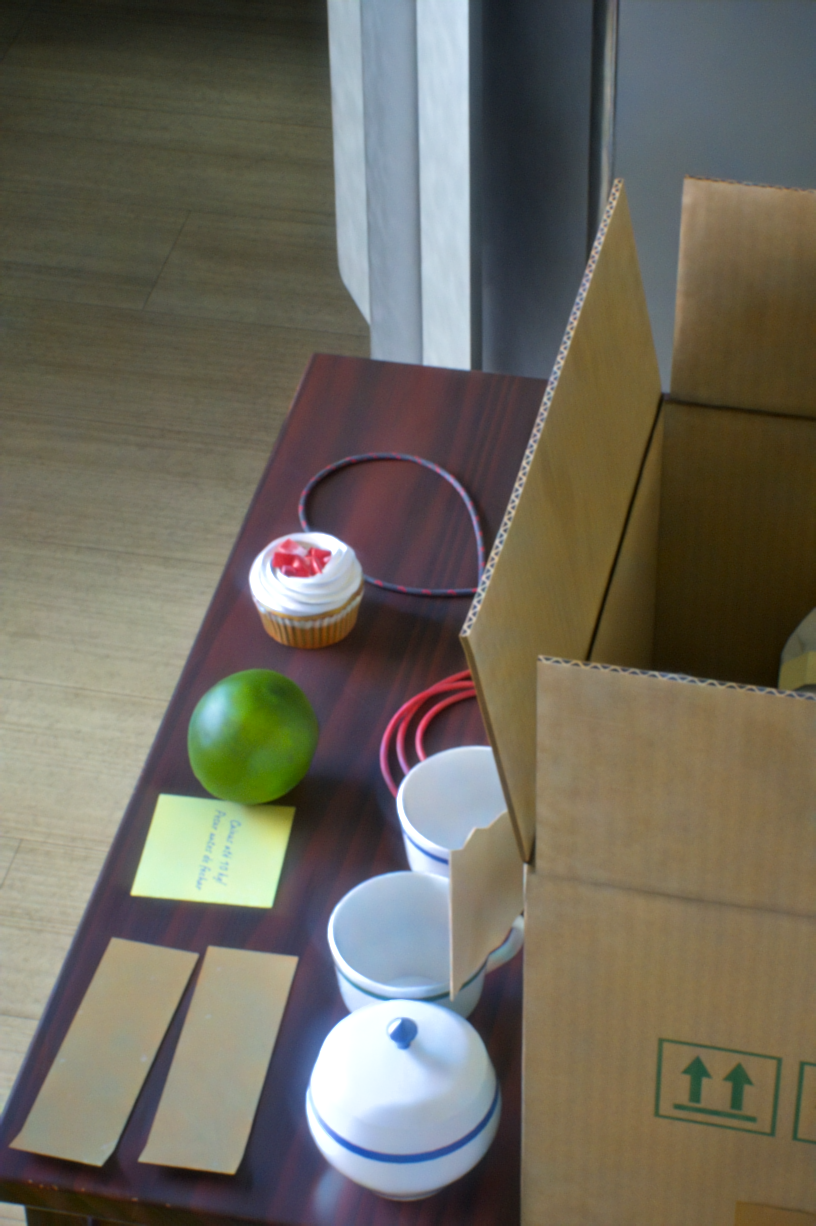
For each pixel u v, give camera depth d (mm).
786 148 2335
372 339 2603
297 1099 1501
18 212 3306
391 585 1793
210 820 1650
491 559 1225
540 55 2368
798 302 1465
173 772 1680
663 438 1529
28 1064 1522
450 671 1740
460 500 1860
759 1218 1380
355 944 1537
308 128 3427
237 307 3163
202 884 1614
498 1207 1449
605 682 1180
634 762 1206
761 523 1549
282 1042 1530
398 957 1553
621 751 1204
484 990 1554
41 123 3444
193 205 3311
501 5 2430
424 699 1719
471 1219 1444
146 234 3269
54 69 3534
